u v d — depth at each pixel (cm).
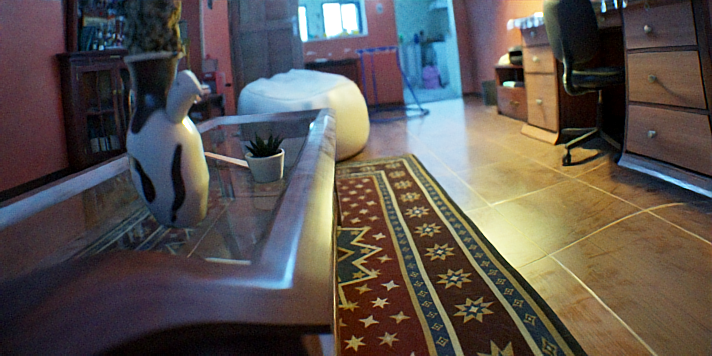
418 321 52.0
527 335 41.9
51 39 144.5
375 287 68.6
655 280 50.2
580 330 42.4
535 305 47.8
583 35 120.3
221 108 216.5
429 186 136.4
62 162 144.0
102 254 17.8
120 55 182.3
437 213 109.1
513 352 39.8
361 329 51.0
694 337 43.4
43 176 134.7
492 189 123.2
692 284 50.3
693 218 65.6
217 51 253.2
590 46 118.2
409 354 42.2
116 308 14.4
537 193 108.8
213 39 245.9
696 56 72.1
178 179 25.8
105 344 13.4
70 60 148.3
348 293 66.4
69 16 155.4
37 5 139.0
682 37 75.1
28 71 132.7
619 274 51.5
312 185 37.6
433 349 42.6
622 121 158.1
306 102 183.0
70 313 14.6
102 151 160.8
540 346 40.0
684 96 75.9
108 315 14.2
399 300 61.7
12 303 15.7
